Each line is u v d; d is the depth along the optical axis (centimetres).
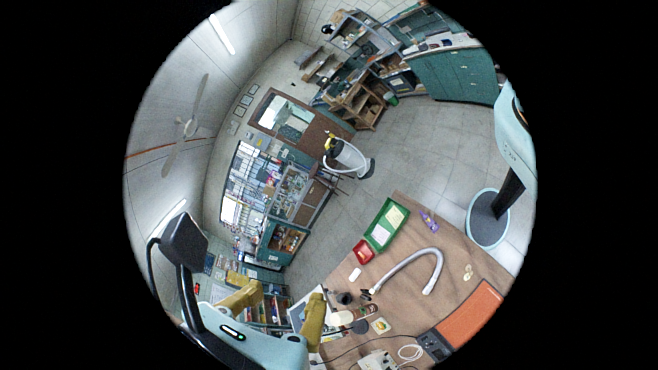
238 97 163.2
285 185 254.3
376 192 161.2
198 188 168.0
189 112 62.0
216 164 194.3
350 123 253.6
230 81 107.5
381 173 166.1
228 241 258.5
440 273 21.3
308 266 213.2
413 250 34.4
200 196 185.8
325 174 245.2
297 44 145.7
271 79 172.6
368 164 182.2
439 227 29.6
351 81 185.0
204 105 85.9
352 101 241.8
